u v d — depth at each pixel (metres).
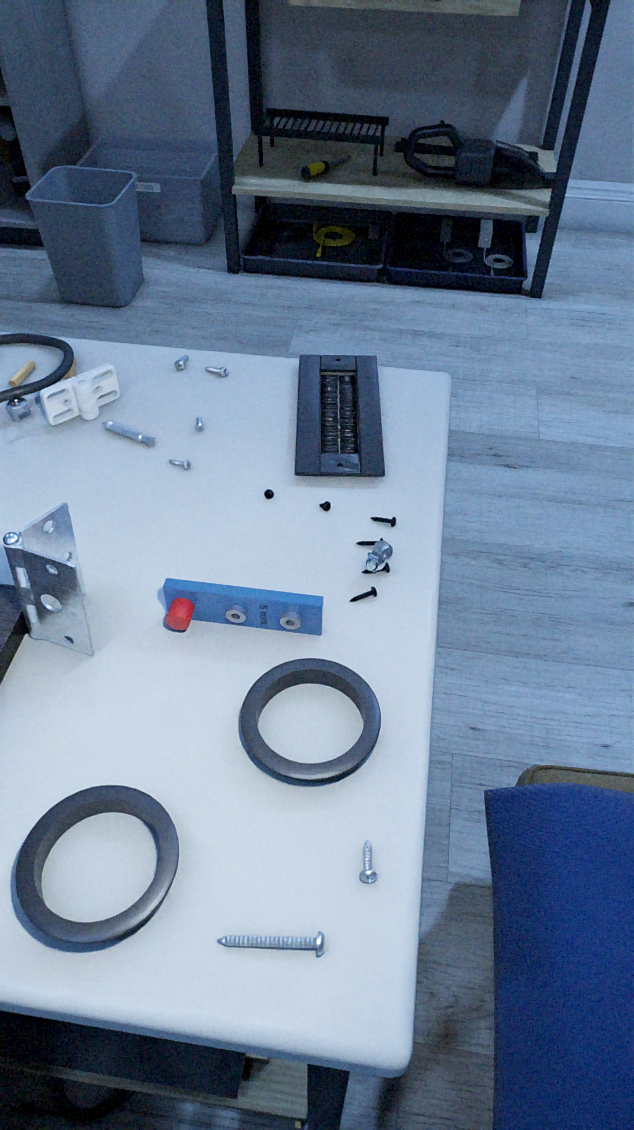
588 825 0.867
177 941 0.356
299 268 2.228
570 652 1.377
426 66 2.212
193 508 0.544
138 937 0.357
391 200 2.042
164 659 0.459
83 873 0.376
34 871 0.364
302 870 0.378
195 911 0.365
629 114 2.225
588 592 1.469
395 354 1.989
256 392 0.634
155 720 0.432
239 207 2.542
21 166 2.326
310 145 2.270
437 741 1.259
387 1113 0.930
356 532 0.530
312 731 0.428
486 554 1.532
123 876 0.375
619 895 0.820
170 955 0.352
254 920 0.363
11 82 1.998
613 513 1.611
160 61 2.301
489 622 1.420
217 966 0.349
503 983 0.805
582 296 2.187
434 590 0.498
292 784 0.408
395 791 0.406
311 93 2.304
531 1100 0.722
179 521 0.535
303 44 2.217
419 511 0.544
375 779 0.410
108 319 2.087
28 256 2.313
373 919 0.363
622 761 1.238
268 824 0.393
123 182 2.058
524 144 2.320
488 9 1.708
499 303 2.158
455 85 2.235
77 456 0.579
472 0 1.701
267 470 0.571
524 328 2.075
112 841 0.387
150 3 2.199
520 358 1.981
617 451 1.742
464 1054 0.970
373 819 0.395
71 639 0.468
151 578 0.501
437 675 1.343
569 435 1.778
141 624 0.476
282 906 0.367
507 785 1.209
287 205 2.443
